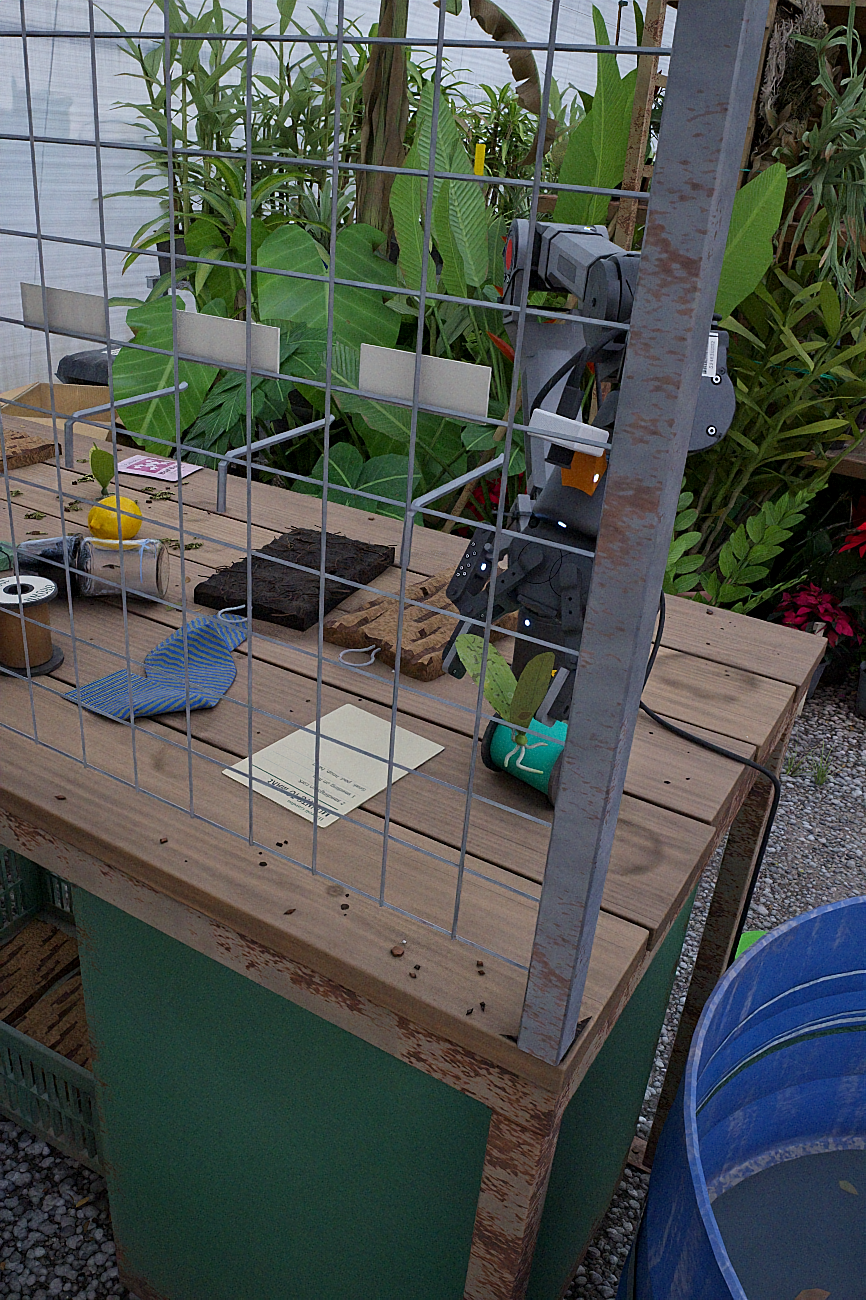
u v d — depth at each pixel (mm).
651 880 704
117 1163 1131
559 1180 983
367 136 3275
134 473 1406
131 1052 1022
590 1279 1311
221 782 768
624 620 433
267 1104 929
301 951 630
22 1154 1404
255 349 519
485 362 2506
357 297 2681
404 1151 849
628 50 377
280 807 746
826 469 2524
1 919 1744
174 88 4015
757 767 845
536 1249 989
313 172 4738
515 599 702
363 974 608
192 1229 1097
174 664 918
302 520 1297
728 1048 790
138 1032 1000
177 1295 1180
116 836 701
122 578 626
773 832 2248
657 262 373
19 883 1759
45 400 3775
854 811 2341
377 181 3327
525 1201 621
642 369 391
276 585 1057
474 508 2975
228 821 726
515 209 6171
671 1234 594
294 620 1009
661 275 374
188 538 1213
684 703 939
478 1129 789
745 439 2394
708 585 2439
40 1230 1310
